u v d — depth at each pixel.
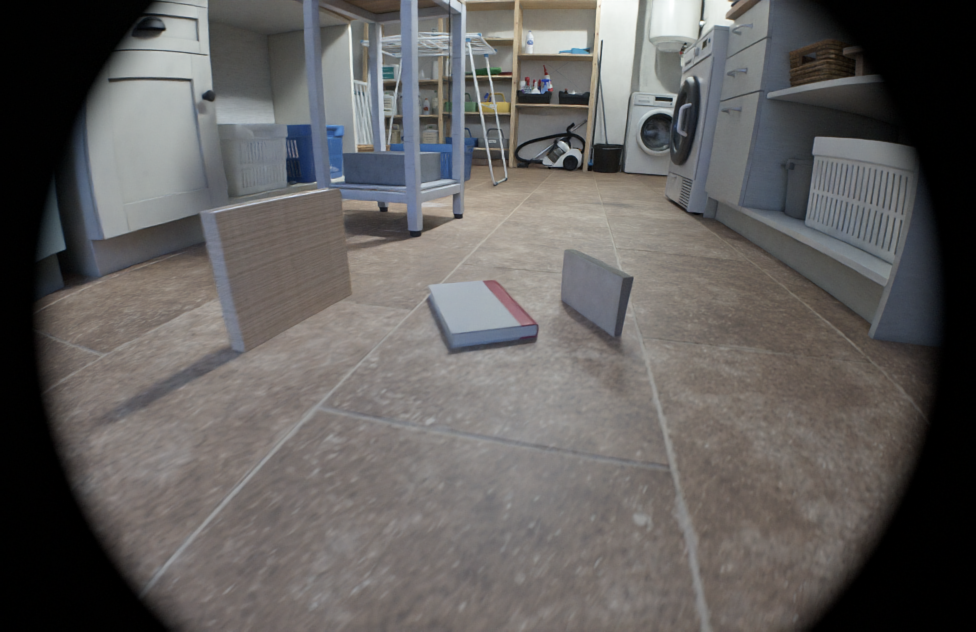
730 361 0.588
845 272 0.834
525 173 3.789
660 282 0.921
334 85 1.787
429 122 4.773
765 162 1.295
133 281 0.845
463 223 1.491
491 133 4.671
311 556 0.291
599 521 0.332
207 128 1.057
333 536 0.309
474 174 3.526
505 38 3.961
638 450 0.413
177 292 0.787
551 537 0.317
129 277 0.870
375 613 0.254
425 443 0.416
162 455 0.373
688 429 0.444
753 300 0.832
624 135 4.363
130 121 0.829
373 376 0.530
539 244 1.223
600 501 0.352
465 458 0.398
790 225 1.080
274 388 0.495
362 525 0.321
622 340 0.645
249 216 0.541
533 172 3.937
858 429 0.433
